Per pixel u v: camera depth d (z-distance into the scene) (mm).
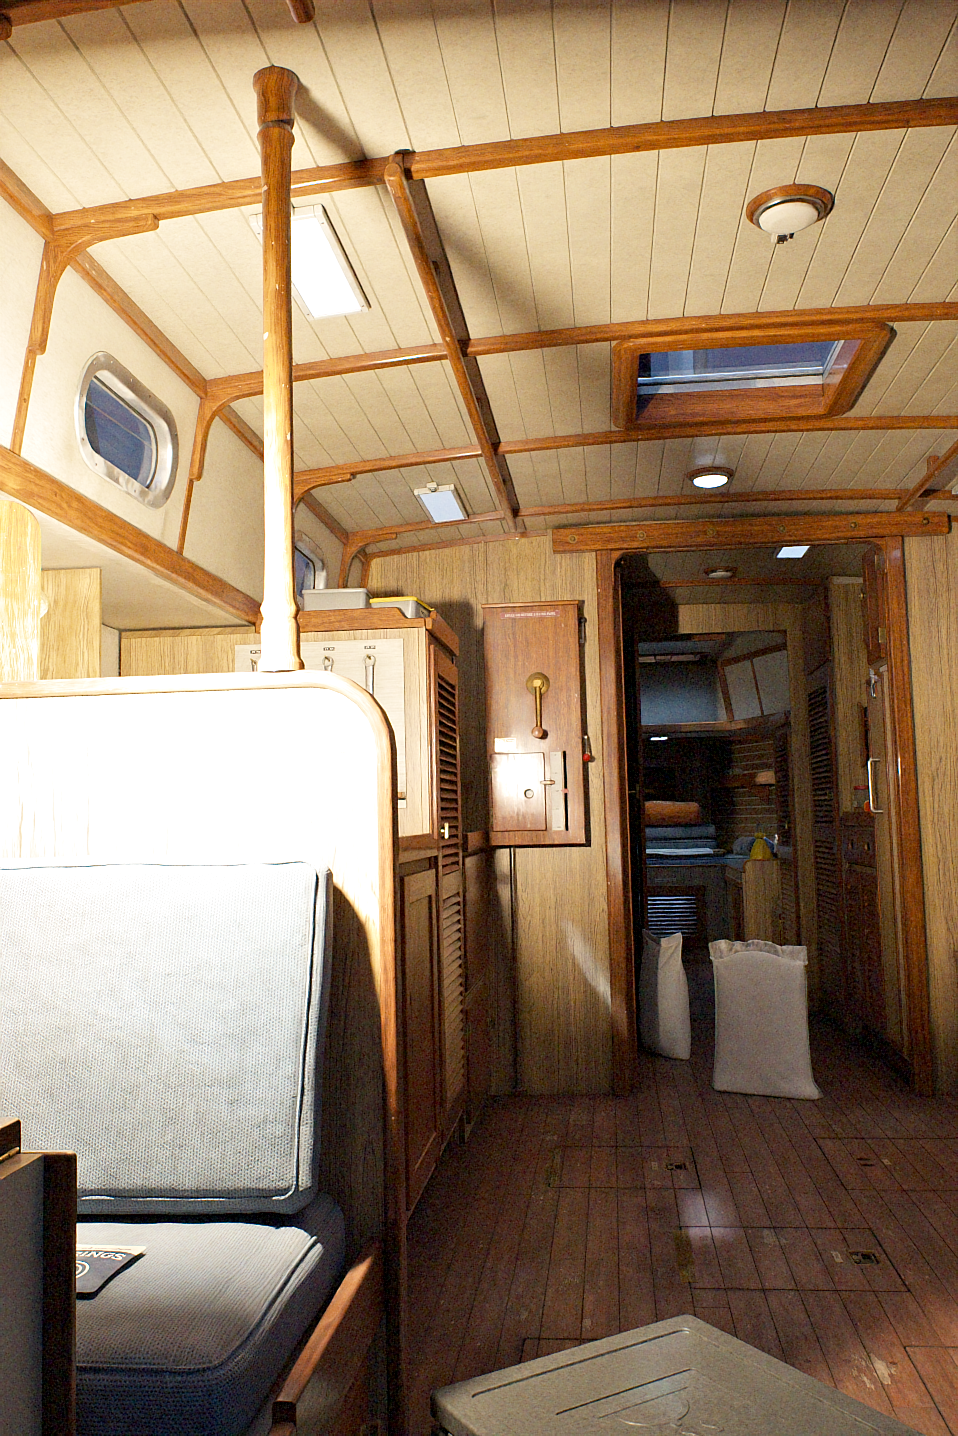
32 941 1427
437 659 3106
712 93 1706
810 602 5457
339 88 1641
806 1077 3890
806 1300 2287
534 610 4057
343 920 1489
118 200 1849
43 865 1468
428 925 2838
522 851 4121
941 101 1727
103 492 2174
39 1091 1359
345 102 1675
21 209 1769
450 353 2434
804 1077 3888
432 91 1662
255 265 2105
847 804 4953
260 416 2822
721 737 8009
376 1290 1390
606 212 2027
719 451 3394
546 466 3458
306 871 1427
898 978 3993
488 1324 2214
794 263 2241
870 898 4473
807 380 3039
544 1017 4065
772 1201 2873
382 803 1485
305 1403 1070
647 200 1996
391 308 2335
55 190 1800
